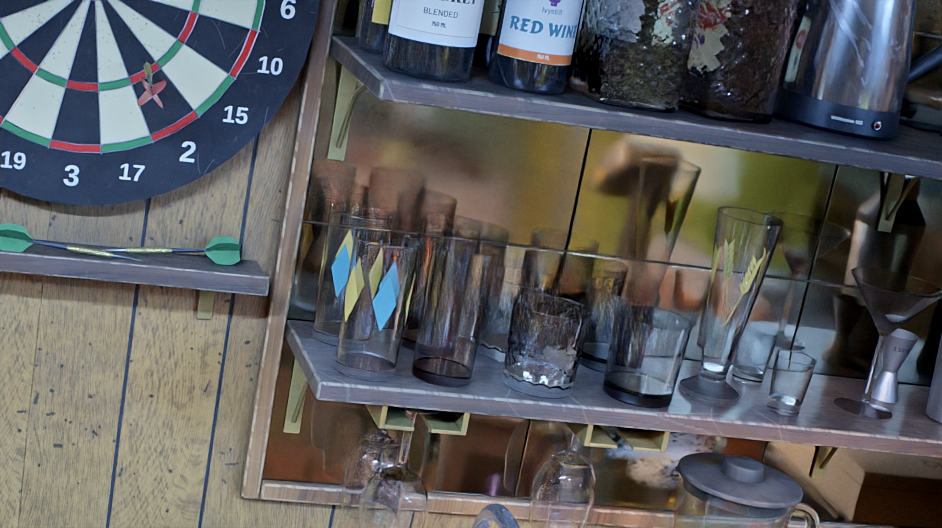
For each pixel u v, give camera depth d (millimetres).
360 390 1774
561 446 2065
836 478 2147
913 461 2156
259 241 1907
